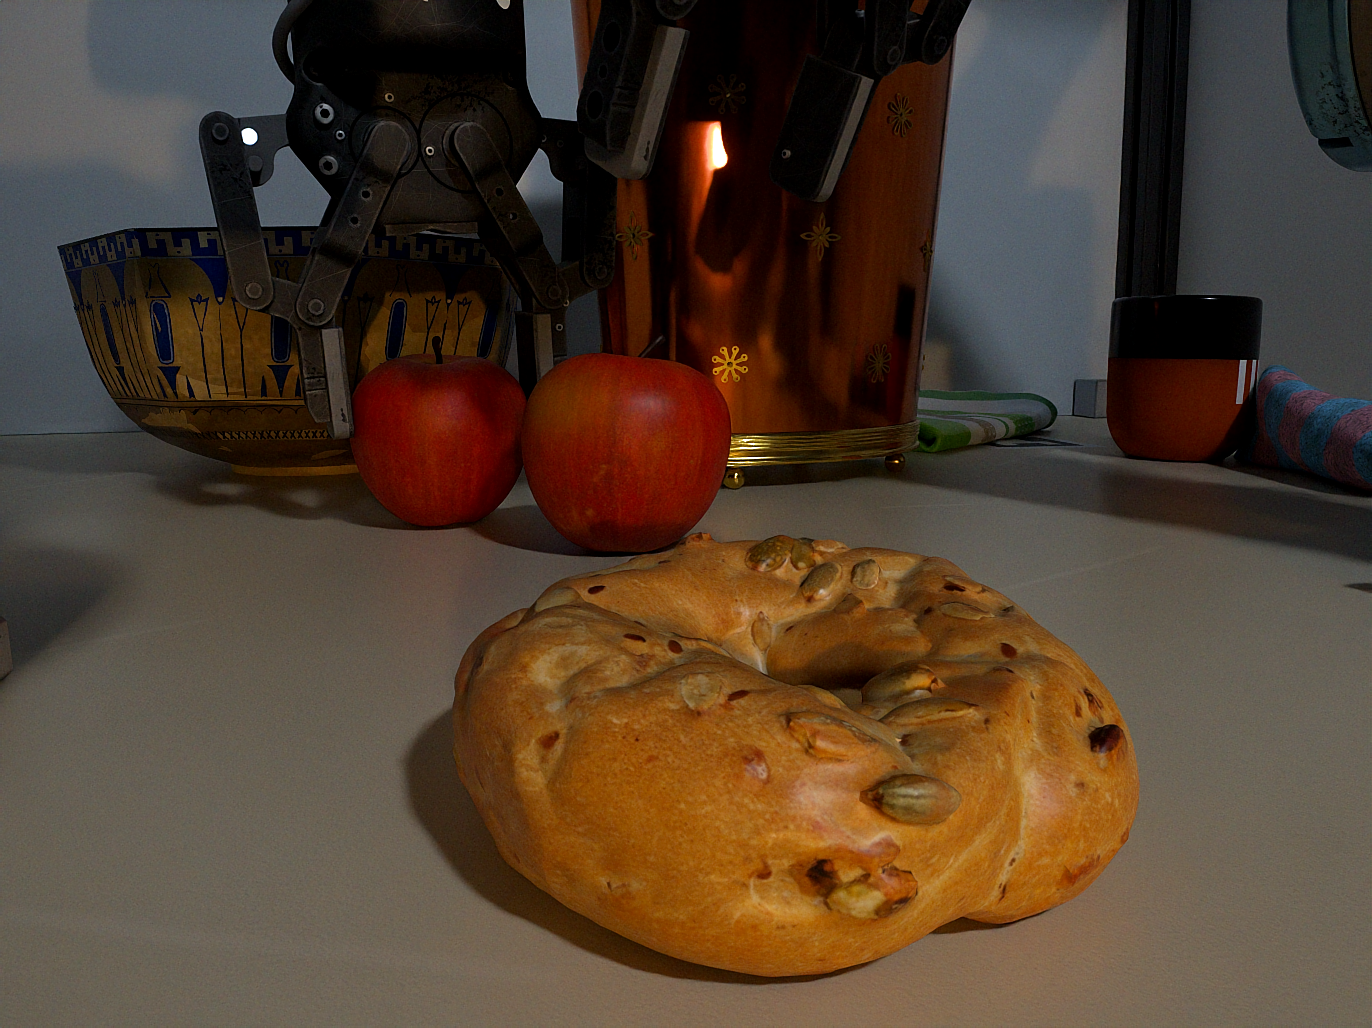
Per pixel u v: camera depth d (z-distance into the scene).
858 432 0.454
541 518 0.367
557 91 0.797
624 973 0.098
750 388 0.429
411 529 0.345
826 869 0.089
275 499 0.417
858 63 0.263
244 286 0.294
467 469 0.326
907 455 0.582
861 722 0.100
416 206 0.312
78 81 0.729
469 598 0.249
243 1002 0.093
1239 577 0.268
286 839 0.125
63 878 0.114
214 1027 0.089
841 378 0.444
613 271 0.348
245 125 0.290
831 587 0.152
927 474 0.493
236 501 0.411
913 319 0.476
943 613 0.136
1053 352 0.918
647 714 0.097
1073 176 0.893
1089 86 0.881
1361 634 0.212
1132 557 0.295
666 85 0.226
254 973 0.097
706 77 0.395
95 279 0.440
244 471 0.500
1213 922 0.105
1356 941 0.100
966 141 0.869
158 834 0.126
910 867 0.091
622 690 0.101
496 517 0.370
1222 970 0.097
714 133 0.401
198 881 0.114
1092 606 0.239
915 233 0.461
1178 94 0.857
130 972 0.097
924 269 0.479
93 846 0.122
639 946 0.103
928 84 0.445
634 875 0.093
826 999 0.094
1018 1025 0.090
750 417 0.432
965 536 0.330
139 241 0.405
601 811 0.094
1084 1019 0.090
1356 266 0.690
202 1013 0.091
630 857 0.092
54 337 0.756
